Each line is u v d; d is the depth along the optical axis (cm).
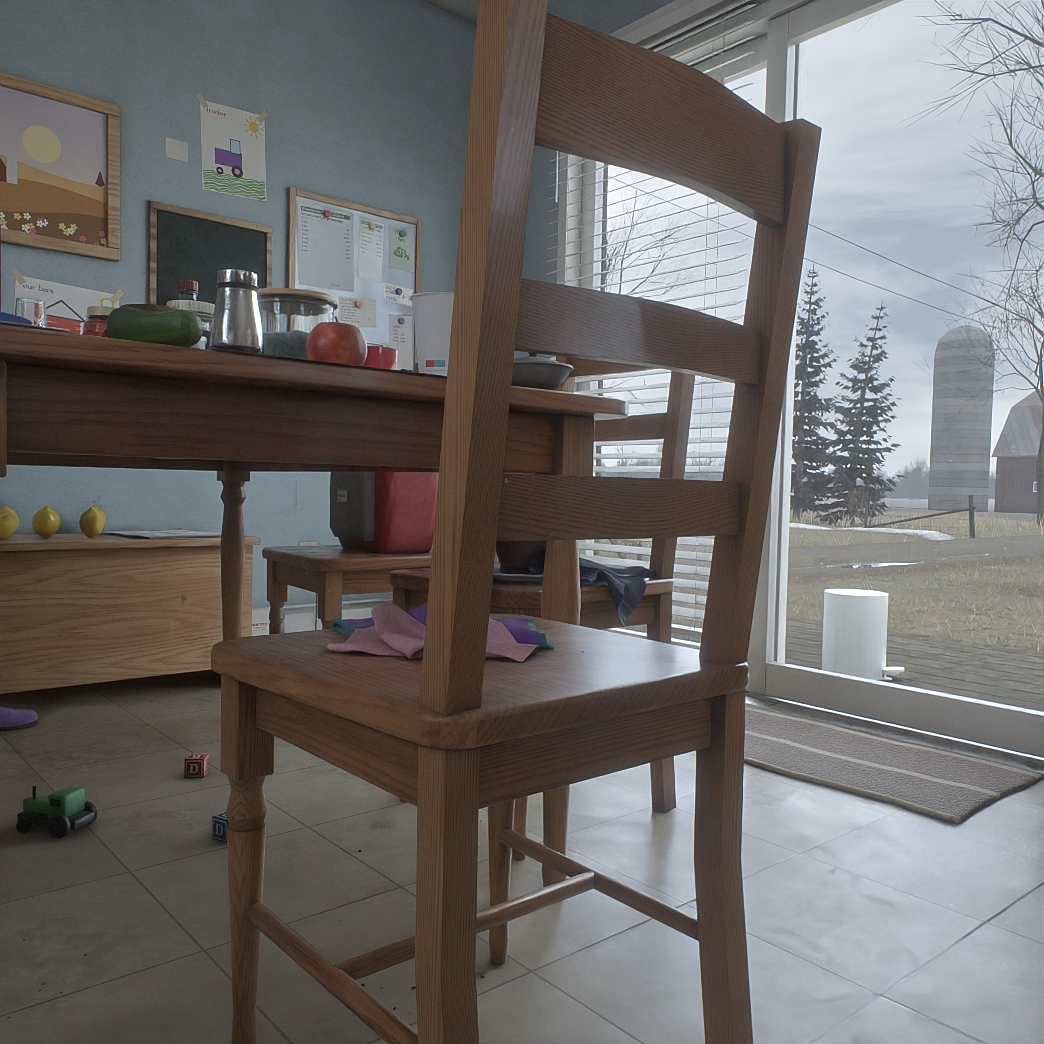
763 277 83.4
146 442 95.4
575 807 174.5
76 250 264.3
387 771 73.2
